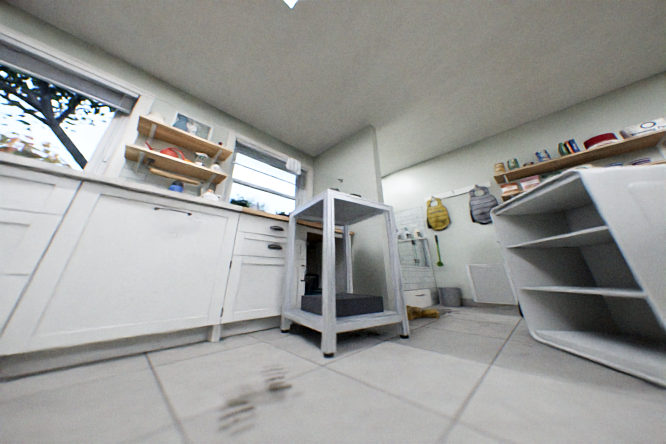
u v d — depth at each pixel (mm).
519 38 1410
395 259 1147
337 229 1745
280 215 1378
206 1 1213
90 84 1383
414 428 411
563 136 1953
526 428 410
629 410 463
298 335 1074
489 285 2018
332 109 1999
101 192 834
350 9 1253
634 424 419
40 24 1283
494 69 1621
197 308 954
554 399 505
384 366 697
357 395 527
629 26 1345
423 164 2892
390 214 1255
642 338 841
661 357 645
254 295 1150
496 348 866
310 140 2450
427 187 2759
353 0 1212
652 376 579
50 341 658
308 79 1695
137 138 1469
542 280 1046
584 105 1910
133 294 822
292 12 1265
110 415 455
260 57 1523
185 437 392
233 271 1101
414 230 2711
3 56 1153
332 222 987
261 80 1701
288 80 1702
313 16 1285
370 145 2098
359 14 1277
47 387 573
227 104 1935
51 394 539
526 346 888
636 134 1531
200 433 401
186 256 980
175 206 998
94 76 1389
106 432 405
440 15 1284
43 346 647
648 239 614
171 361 747
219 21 1308
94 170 1324
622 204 661
